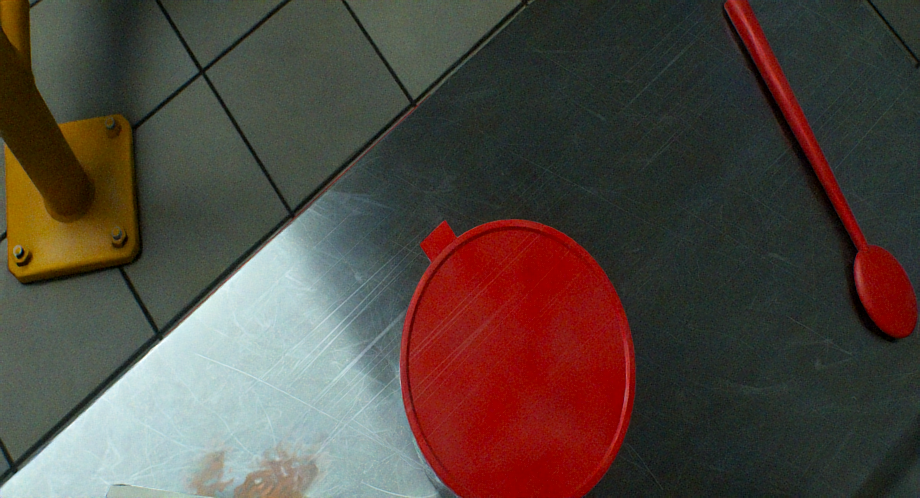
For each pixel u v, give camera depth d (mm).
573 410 707
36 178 1605
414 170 874
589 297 732
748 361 847
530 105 900
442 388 705
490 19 1955
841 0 956
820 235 885
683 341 848
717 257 872
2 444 1661
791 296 867
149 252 1771
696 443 824
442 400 702
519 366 714
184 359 812
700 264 869
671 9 939
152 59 1877
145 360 809
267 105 1868
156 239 1778
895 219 895
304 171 1836
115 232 1712
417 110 890
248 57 1893
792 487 819
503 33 919
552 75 910
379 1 1948
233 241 1788
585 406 709
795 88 925
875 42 946
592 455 699
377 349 826
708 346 848
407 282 845
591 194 880
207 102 1860
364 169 871
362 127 1869
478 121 892
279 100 1872
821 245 882
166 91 1861
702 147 901
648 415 827
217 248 1782
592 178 884
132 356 1718
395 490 795
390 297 840
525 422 702
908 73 939
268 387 811
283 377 814
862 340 860
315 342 824
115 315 1734
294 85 1884
